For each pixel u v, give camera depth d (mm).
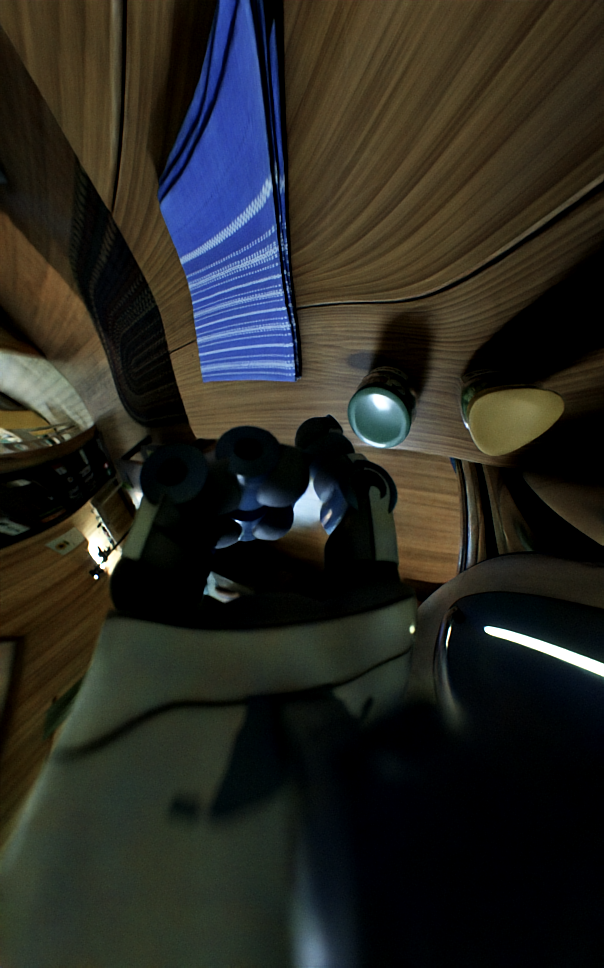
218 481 77
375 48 147
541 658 94
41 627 2697
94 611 2677
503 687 94
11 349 2314
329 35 153
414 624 64
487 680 97
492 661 99
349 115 155
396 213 155
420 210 151
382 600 65
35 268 1520
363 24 148
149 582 55
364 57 149
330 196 167
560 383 164
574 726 86
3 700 2162
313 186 169
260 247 192
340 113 156
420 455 1025
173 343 357
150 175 229
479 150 141
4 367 3530
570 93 133
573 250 142
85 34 217
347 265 180
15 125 1049
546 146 136
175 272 266
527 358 162
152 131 214
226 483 78
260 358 299
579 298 148
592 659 91
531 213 141
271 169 170
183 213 211
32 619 2672
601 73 131
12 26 245
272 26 156
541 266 146
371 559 82
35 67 249
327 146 161
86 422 3255
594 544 154
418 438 271
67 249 1262
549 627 98
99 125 237
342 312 221
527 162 138
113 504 3567
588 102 133
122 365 1699
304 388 309
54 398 3469
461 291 157
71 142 261
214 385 376
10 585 2496
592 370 159
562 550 158
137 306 1218
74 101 242
